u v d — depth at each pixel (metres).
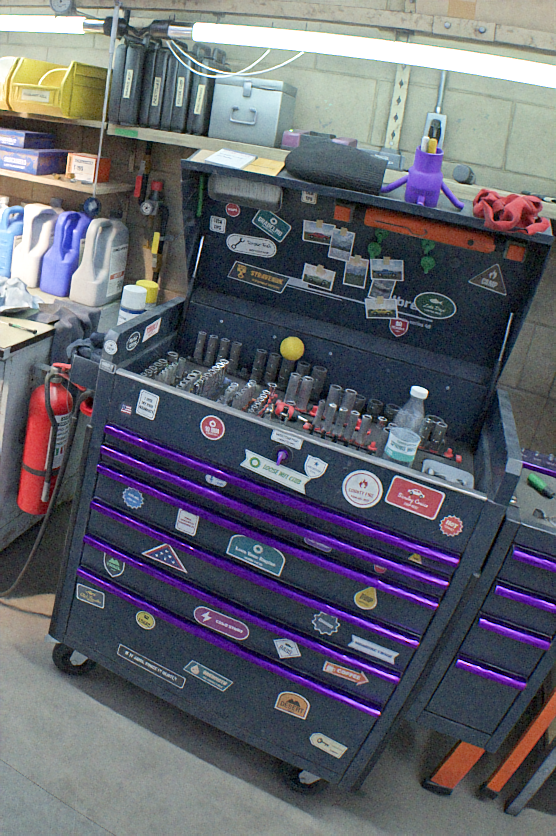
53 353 1.974
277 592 1.259
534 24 1.138
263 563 1.298
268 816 1.280
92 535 1.572
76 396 2.126
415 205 1.209
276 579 1.281
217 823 1.271
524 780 1.161
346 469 1.169
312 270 1.588
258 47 1.956
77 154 2.230
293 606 1.262
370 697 1.158
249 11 1.533
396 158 1.521
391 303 1.481
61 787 1.378
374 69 1.745
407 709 1.098
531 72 1.152
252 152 1.737
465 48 1.375
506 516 0.998
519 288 1.254
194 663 1.431
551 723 1.216
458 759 1.249
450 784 1.255
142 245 2.315
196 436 1.368
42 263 2.344
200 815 1.296
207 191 1.692
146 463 1.440
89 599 1.609
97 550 1.574
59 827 1.264
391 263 1.440
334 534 1.196
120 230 2.237
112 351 1.472
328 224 1.508
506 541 0.991
